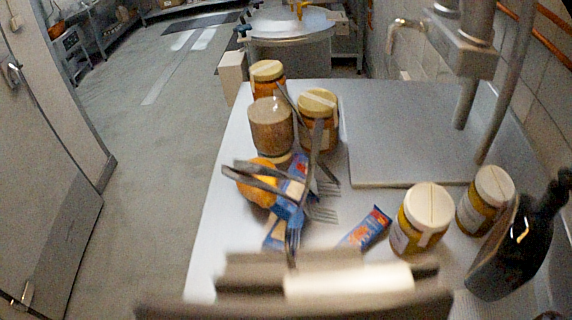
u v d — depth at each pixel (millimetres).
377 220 405
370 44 1936
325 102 471
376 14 1608
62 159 1270
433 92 629
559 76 274
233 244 432
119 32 3545
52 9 2601
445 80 777
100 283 1287
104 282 1291
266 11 1381
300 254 109
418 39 961
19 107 932
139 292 1252
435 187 341
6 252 830
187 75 2567
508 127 439
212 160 1784
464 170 454
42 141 1112
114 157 1847
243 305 79
